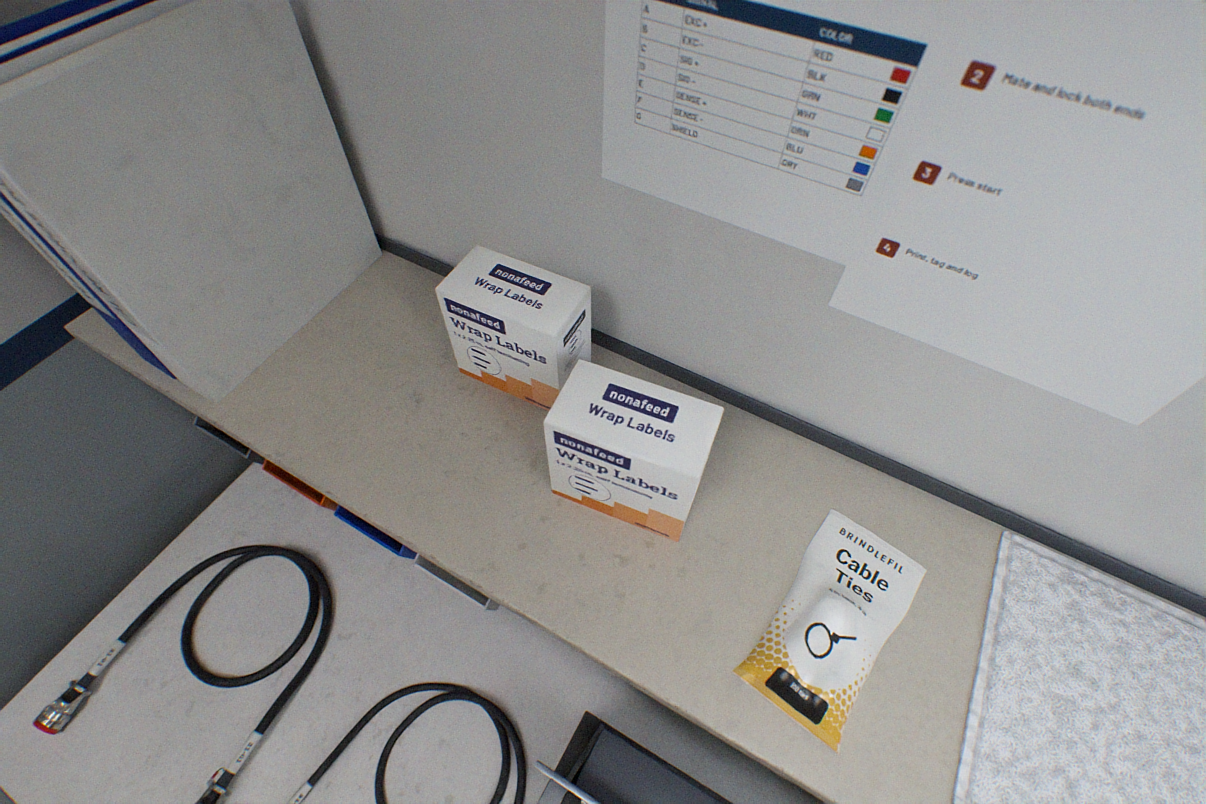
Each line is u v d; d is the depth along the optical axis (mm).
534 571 484
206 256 505
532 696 840
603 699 840
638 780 559
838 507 522
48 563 875
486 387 592
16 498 797
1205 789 397
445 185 574
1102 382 377
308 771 781
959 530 511
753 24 330
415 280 679
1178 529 431
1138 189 293
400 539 503
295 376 596
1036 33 271
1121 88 269
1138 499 430
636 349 598
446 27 438
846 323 451
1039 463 453
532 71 429
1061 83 279
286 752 794
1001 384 420
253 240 540
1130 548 468
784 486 533
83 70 376
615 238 510
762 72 347
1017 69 284
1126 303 336
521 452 549
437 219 621
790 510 520
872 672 443
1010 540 502
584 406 436
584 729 807
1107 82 270
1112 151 288
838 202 382
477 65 450
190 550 955
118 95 399
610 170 458
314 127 550
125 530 970
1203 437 371
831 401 521
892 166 349
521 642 883
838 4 303
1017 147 308
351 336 628
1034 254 342
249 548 947
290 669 855
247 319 568
